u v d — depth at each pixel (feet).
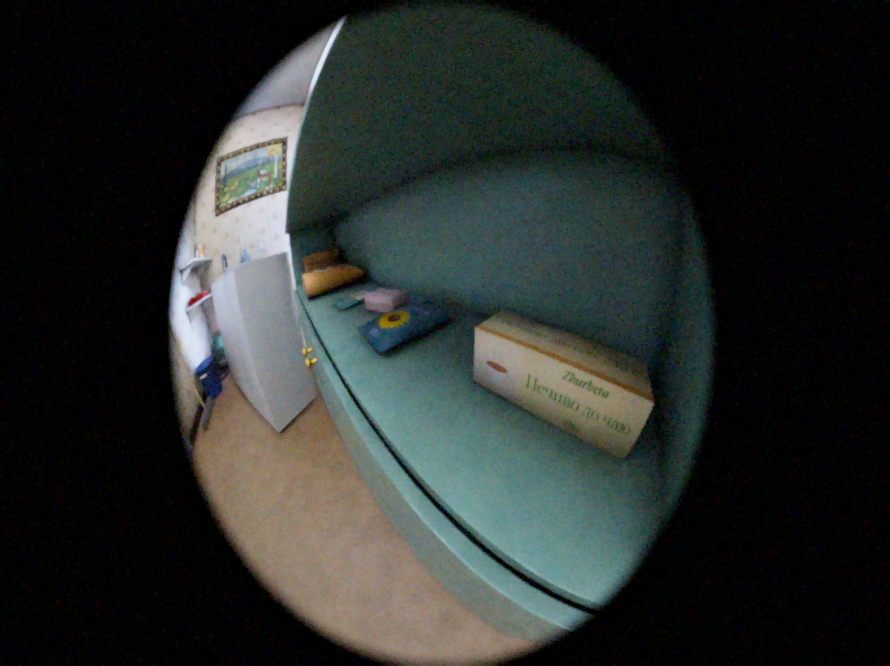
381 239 1.988
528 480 0.418
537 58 0.195
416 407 0.668
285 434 2.651
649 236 0.476
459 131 0.641
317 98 0.270
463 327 1.168
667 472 0.231
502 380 0.660
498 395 0.694
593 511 0.296
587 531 0.264
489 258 1.153
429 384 0.767
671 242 0.390
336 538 1.515
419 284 1.716
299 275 2.947
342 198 1.565
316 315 1.509
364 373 0.834
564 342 0.571
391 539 1.629
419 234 1.540
